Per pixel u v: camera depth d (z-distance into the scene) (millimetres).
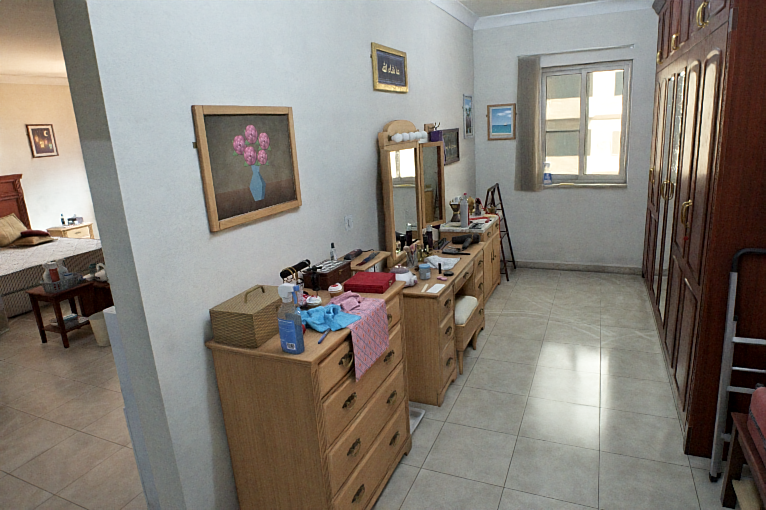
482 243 3932
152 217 1576
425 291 2880
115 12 1410
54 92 7285
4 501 2374
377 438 2207
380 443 2224
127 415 2107
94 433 2931
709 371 2285
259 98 2043
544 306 4521
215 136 1803
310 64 2386
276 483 1873
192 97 1705
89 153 1479
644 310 4274
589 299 4619
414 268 3359
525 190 5509
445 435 2731
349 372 1918
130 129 1482
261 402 1787
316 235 2517
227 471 1964
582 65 5012
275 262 2204
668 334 3117
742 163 2022
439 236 4491
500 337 3932
